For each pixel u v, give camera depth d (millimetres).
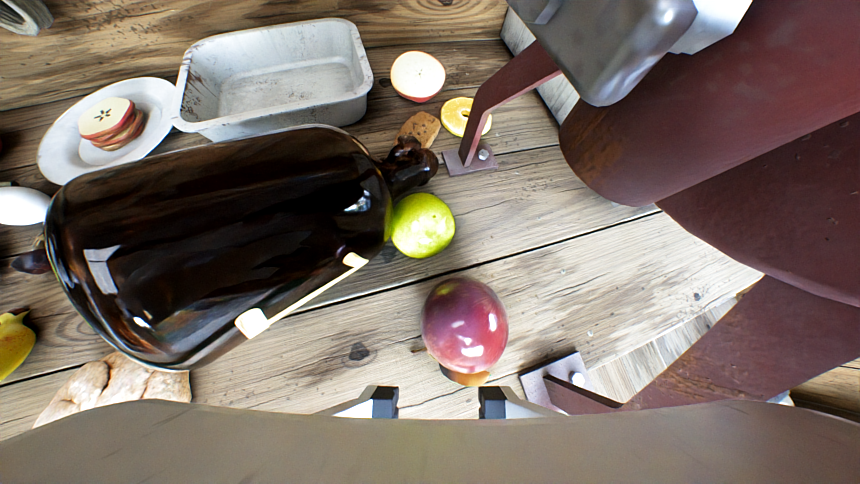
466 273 253
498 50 422
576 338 236
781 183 53
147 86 298
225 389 191
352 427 54
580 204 302
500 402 87
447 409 203
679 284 270
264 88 328
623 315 250
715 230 70
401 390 205
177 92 245
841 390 503
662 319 251
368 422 57
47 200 220
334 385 202
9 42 227
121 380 152
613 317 248
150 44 282
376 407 88
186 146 284
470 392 209
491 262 261
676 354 574
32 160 255
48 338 186
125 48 275
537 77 139
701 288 271
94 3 226
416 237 204
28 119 279
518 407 81
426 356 218
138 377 156
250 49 313
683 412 54
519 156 323
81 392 142
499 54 417
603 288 260
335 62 362
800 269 52
